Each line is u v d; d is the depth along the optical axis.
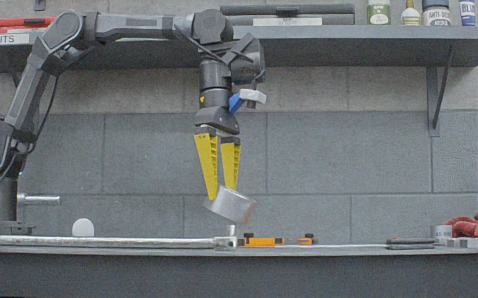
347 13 1.446
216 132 1.156
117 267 0.900
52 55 1.230
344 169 1.616
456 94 1.625
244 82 1.161
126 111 1.659
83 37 1.226
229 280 0.891
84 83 1.673
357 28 1.405
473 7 1.511
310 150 1.625
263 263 0.892
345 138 1.625
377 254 0.857
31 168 1.653
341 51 1.506
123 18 1.209
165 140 1.645
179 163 1.637
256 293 0.887
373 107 1.631
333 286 0.884
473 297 0.872
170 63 1.615
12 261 0.908
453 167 1.603
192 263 0.896
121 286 0.897
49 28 1.220
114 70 1.673
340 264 0.887
